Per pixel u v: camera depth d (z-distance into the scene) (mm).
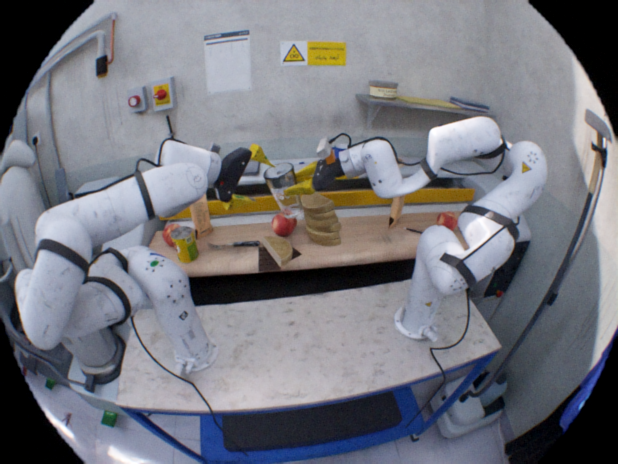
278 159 1418
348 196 1176
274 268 886
